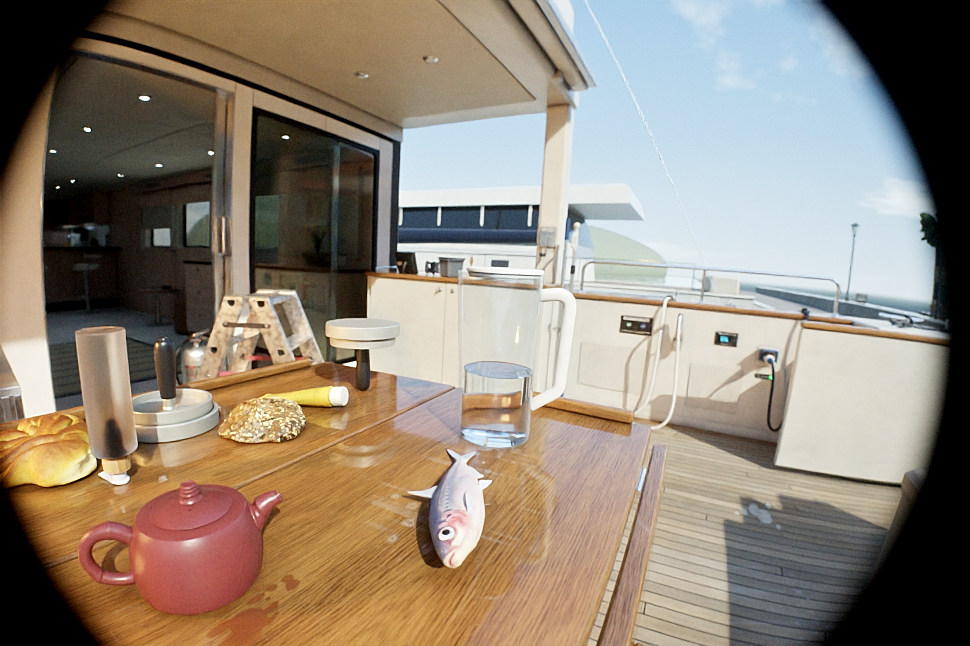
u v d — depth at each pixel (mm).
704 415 2573
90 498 369
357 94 2775
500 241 6983
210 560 254
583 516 412
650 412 2729
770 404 2180
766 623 1042
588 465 524
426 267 3227
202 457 483
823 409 1872
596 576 326
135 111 2536
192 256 5126
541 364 2648
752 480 1916
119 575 258
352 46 2090
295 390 767
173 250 5289
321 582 304
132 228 5936
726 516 1614
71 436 410
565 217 2967
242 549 274
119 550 304
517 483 472
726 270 2503
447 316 2887
